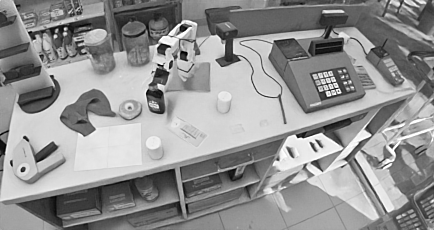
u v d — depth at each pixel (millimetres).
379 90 1104
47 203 965
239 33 1231
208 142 874
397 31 3347
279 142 1004
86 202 1045
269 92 1037
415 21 3710
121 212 1120
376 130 1451
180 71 992
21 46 738
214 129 908
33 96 895
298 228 1565
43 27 1955
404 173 1846
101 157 806
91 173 768
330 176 1814
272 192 1626
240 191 1471
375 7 3780
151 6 2156
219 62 1124
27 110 884
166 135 879
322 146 1439
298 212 1635
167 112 941
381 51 1229
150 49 1161
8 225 1383
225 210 1625
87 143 833
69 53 2203
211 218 1586
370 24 3350
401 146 2018
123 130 878
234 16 1140
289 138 1480
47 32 2130
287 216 1616
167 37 783
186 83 1023
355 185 1772
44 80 901
